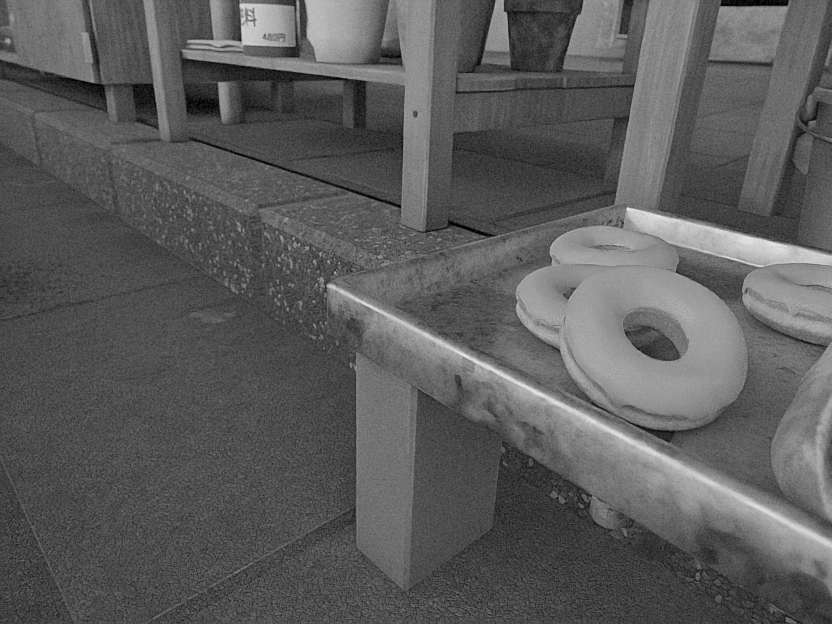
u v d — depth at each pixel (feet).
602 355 0.986
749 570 0.757
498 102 2.573
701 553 0.802
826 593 0.695
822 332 1.288
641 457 0.834
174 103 4.125
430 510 1.427
